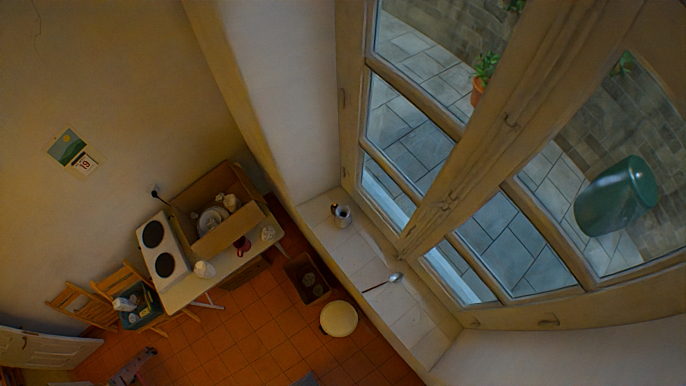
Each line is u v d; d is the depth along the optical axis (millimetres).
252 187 1486
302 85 702
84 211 1065
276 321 1966
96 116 833
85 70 661
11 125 468
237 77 586
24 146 574
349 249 1219
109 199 1172
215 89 1236
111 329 1707
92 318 1503
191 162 1481
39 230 836
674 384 94
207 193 1523
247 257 1459
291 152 934
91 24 558
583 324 398
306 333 1934
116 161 1069
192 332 1877
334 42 626
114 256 1473
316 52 628
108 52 696
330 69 701
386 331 1317
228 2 408
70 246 1093
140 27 731
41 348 962
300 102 753
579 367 330
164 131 1188
